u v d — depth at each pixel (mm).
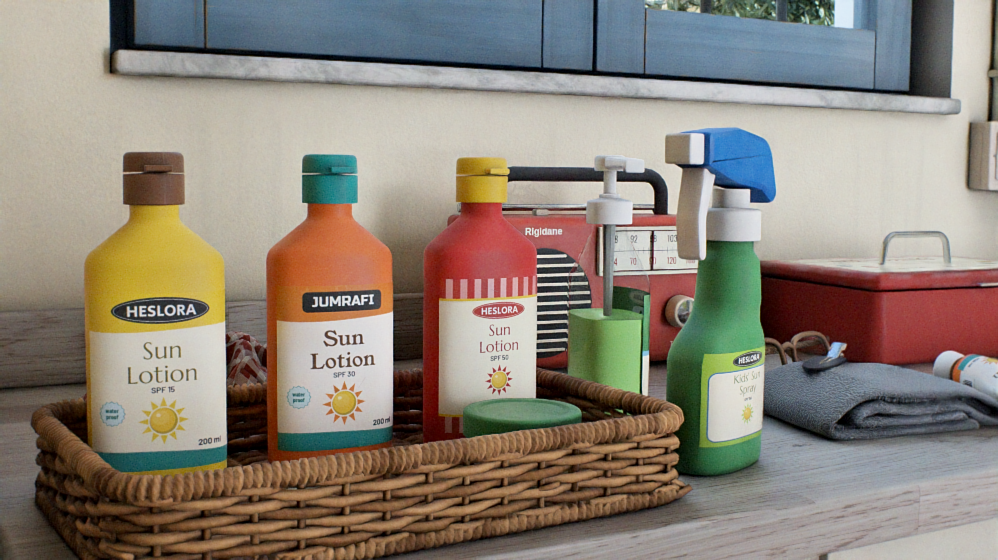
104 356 563
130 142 960
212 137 993
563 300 1001
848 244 1362
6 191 917
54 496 560
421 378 726
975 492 682
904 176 1398
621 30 1232
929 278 1067
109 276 560
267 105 1014
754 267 684
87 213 949
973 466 696
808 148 1319
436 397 667
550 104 1151
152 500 466
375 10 1098
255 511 487
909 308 1060
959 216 1451
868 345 1055
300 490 498
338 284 615
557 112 1156
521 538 554
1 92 909
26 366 914
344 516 510
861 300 1060
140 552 473
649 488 599
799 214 1321
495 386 670
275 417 620
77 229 946
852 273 1071
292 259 607
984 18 1444
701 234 656
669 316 1041
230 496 483
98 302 561
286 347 612
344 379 621
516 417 600
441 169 1100
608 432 581
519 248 674
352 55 1091
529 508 571
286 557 496
